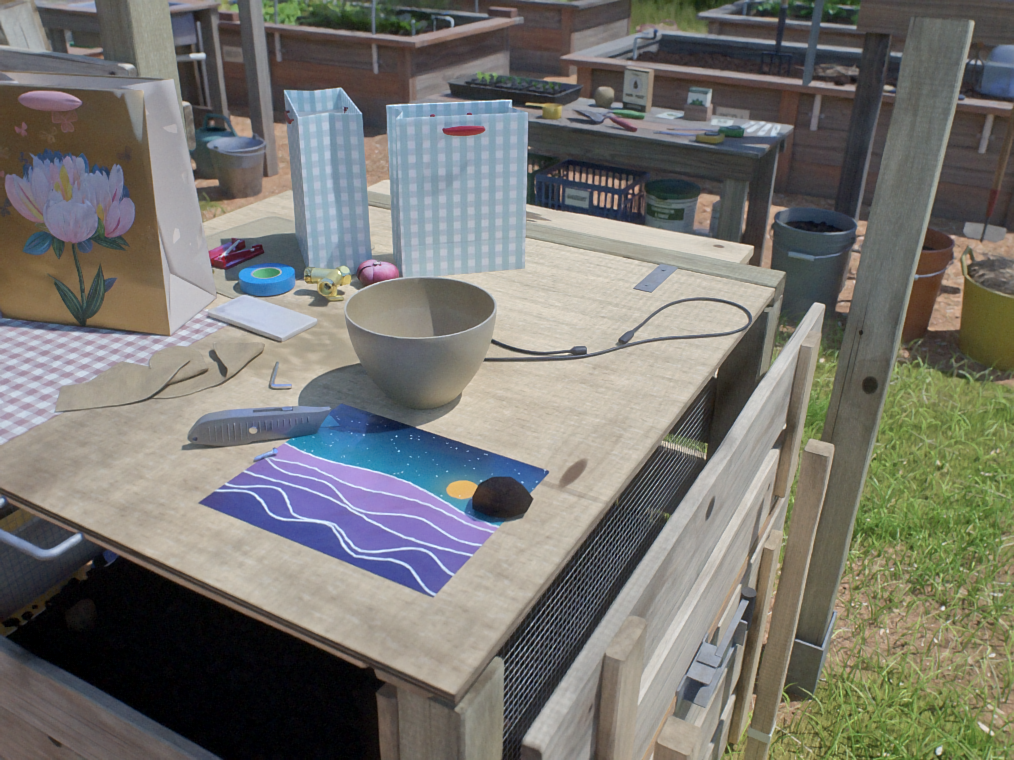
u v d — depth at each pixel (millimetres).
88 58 1648
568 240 1647
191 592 1503
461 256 1496
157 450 1036
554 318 1364
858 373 1665
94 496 957
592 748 872
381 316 1175
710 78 4890
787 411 1430
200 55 5287
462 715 762
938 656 1951
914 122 1498
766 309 1492
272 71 6410
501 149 1434
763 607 1616
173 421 1091
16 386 1156
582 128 3646
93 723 1193
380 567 866
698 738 903
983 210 4593
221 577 851
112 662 1398
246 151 4653
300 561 873
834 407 1705
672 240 1771
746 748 1662
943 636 2039
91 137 1196
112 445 1043
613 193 3810
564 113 3865
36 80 1266
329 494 967
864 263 1602
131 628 1458
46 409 1108
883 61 3379
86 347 1254
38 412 1101
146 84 1216
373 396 1152
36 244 1271
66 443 1045
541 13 7772
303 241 1515
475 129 1399
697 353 1272
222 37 6504
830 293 3507
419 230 1457
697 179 5221
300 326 1304
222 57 6578
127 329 1296
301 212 1486
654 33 5627
